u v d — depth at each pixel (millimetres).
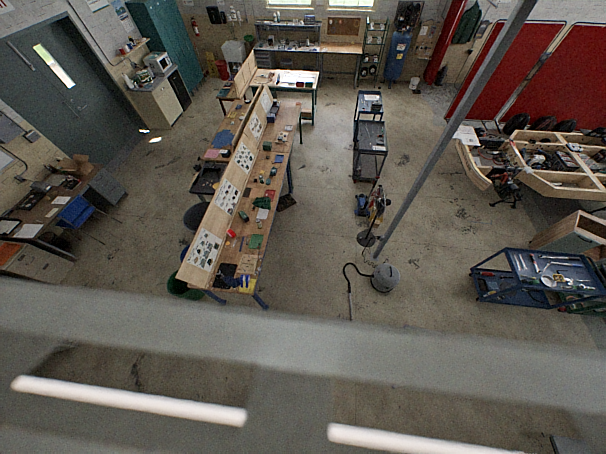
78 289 256
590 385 179
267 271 3365
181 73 5666
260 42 6099
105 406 147
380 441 157
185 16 6007
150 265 3431
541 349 219
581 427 148
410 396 2524
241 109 4225
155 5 4697
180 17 5446
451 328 2913
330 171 4557
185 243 3642
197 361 2725
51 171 3515
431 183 4354
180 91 5519
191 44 5938
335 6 5532
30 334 184
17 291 246
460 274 3321
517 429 2365
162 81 4894
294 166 4647
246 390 2563
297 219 3895
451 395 2527
